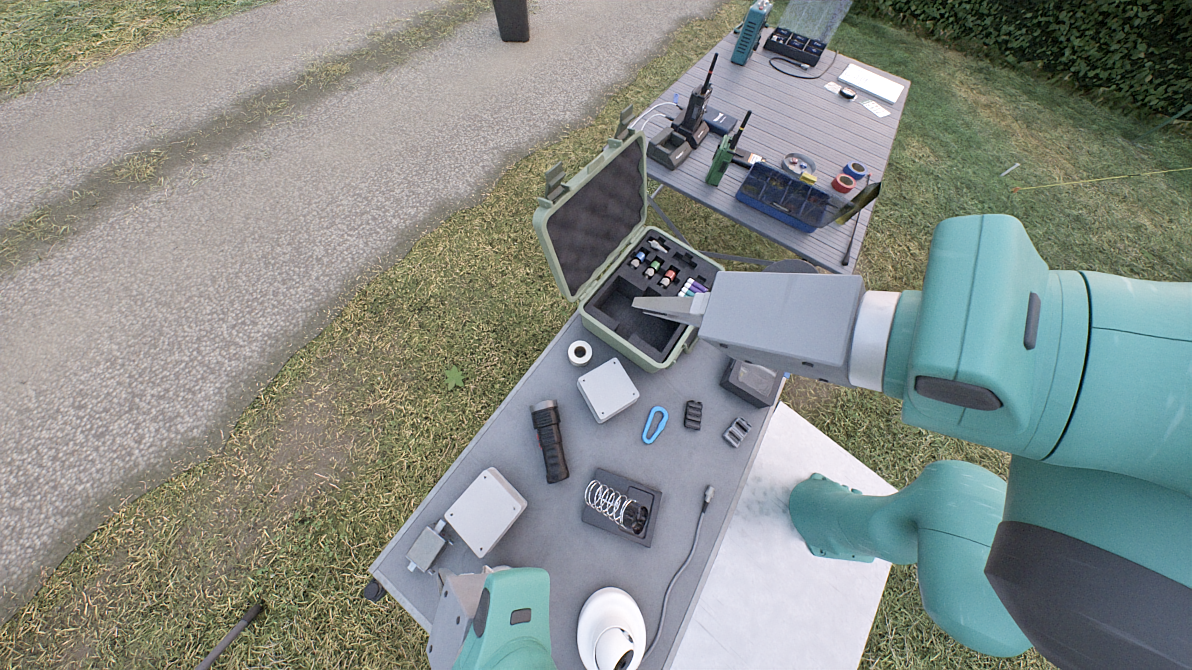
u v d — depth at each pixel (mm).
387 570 494
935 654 924
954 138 2229
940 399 122
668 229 1646
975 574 391
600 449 600
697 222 1669
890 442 1220
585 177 497
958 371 98
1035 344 105
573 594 497
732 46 1128
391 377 1209
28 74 1921
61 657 783
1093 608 119
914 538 514
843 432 1227
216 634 841
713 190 774
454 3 2643
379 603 899
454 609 312
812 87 1036
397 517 1006
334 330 1278
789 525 724
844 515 603
